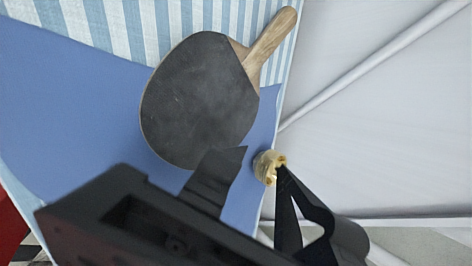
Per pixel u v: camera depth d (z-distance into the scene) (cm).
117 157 14.3
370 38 20.3
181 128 16.0
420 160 18.7
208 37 14.4
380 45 19.7
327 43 24.3
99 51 11.0
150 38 12.8
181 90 14.6
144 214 5.2
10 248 36.1
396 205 21.2
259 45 17.9
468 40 14.9
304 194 9.4
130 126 14.1
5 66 8.8
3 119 9.5
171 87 13.9
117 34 11.5
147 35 12.6
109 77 11.9
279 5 20.4
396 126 19.9
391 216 21.6
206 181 6.5
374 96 21.0
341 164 25.8
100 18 10.6
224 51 15.9
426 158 18.3
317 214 7.9
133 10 11.6
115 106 12.8
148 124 13.8
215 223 5.2
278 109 29.0
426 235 74.3
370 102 21.5
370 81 21.1
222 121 19.1
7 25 8.4
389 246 86.5
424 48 17.0
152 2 12.1
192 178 6.3
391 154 20.7
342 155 25.4
